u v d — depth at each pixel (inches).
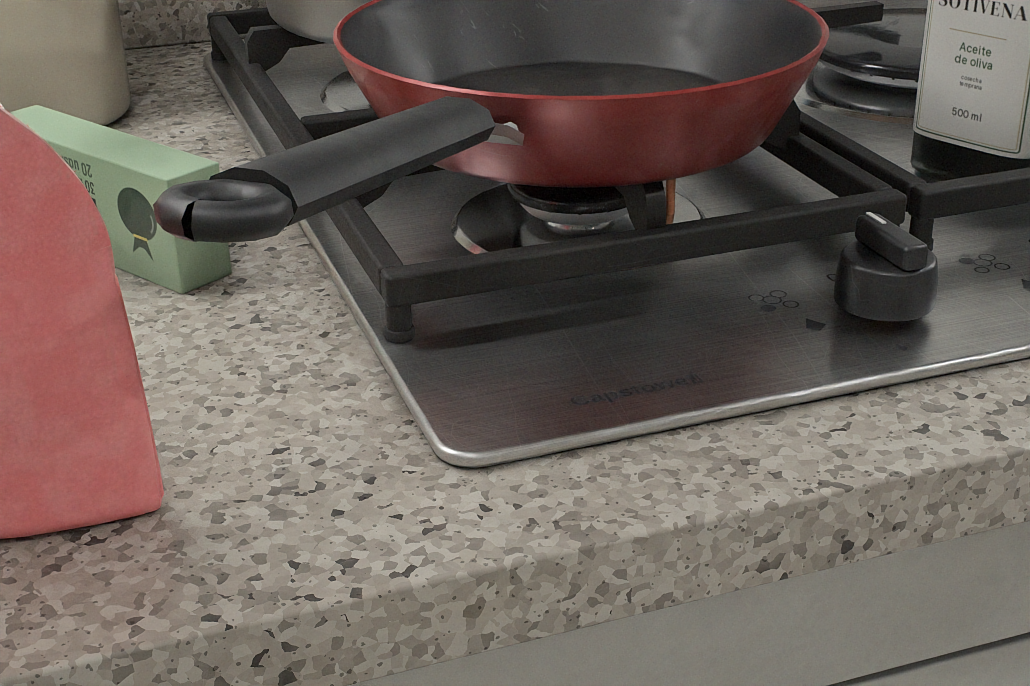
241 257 24.01
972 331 20.65
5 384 15.58
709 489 17.48
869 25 32.13
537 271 20.84
